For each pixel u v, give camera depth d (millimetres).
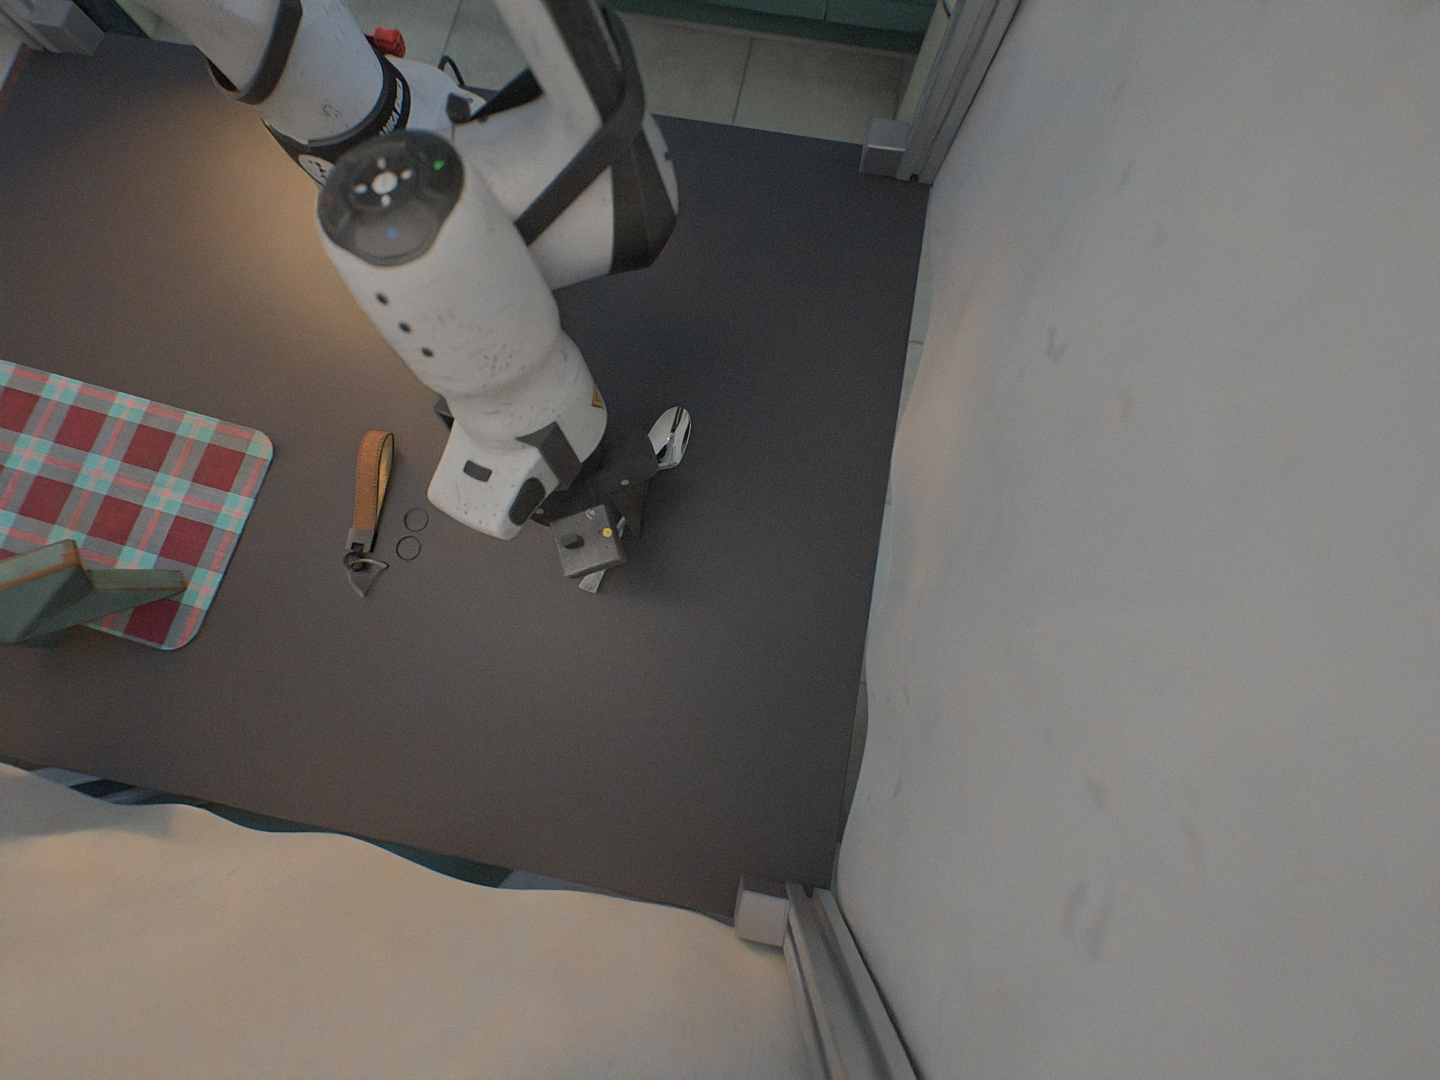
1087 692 222
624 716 533
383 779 527
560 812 519
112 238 633
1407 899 120
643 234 333
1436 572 120
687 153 637
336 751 532
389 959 386
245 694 543
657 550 559
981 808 300
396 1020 334
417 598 556
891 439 575
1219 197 203
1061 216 325
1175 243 222
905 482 525
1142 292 239
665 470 574
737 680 536
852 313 599
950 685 348
